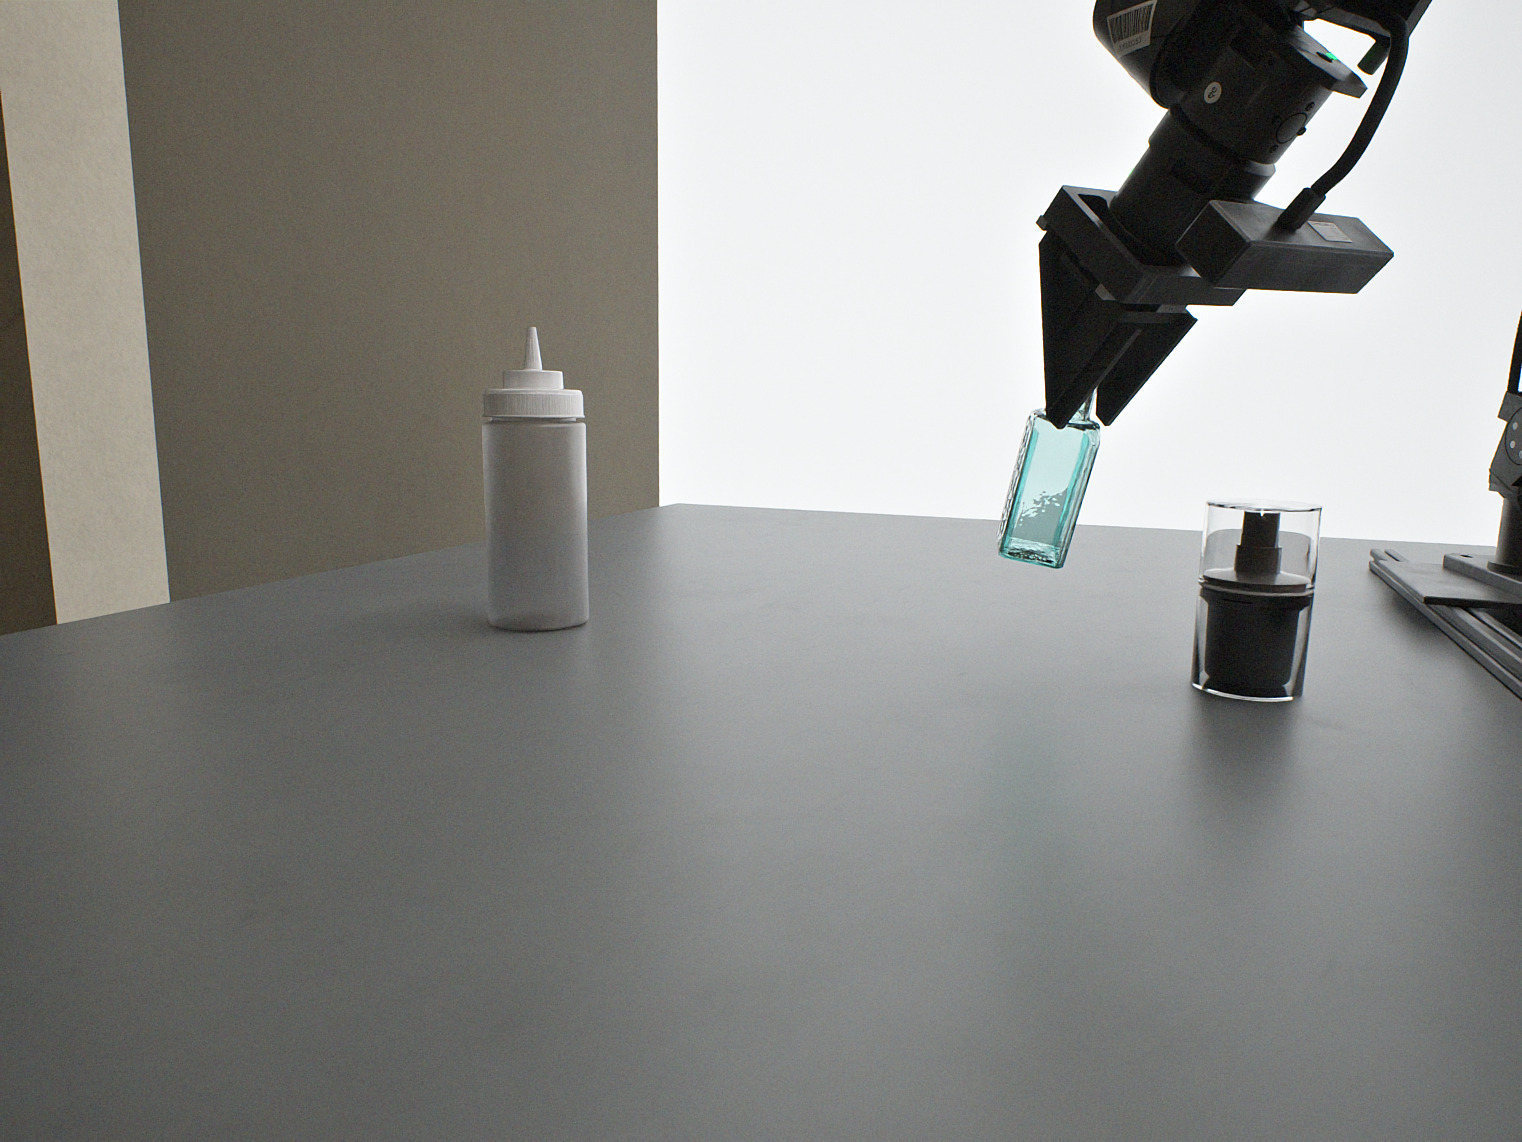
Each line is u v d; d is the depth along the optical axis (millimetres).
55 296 927
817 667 629
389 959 298
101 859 359
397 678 593
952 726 518
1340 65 475
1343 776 454
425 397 1426
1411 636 733
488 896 336
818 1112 236
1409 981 293
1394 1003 282
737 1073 249
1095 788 436
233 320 1112
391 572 948
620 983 287
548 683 586
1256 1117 236
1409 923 325
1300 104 475
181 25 1028
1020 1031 267
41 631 698
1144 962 301
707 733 502
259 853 365
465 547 1110
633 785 434
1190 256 470
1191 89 502
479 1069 249
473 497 1548
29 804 406
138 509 1020
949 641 701
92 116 948
